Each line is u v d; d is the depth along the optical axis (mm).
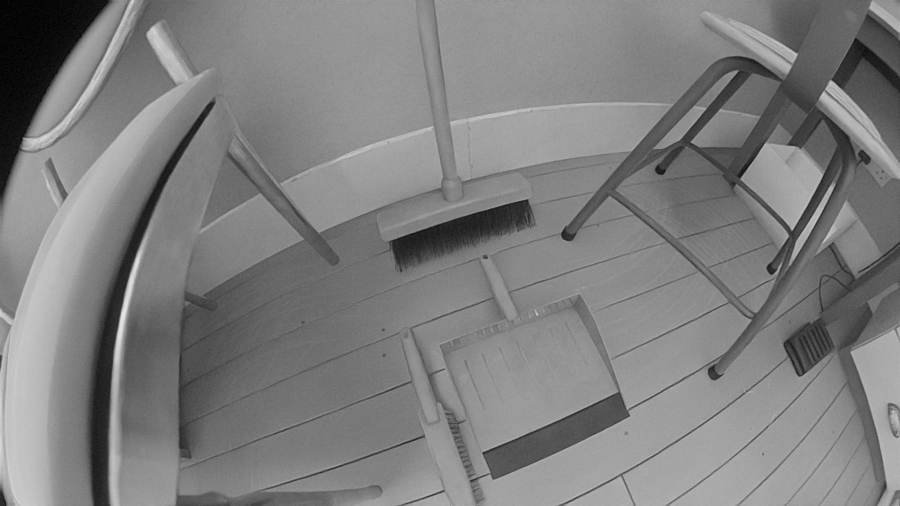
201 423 440
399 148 508
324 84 334
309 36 246
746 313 405
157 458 84
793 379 526
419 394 422
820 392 517
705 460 467
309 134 401
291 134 382
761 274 619
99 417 58
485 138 566
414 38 327
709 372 515
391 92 405
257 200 442
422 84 414
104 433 57
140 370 85
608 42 418
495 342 524
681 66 492
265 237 525
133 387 78
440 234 575
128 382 75
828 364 544
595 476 458
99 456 52
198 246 431
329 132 419
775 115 469
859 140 131
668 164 662
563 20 359
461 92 458
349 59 315
